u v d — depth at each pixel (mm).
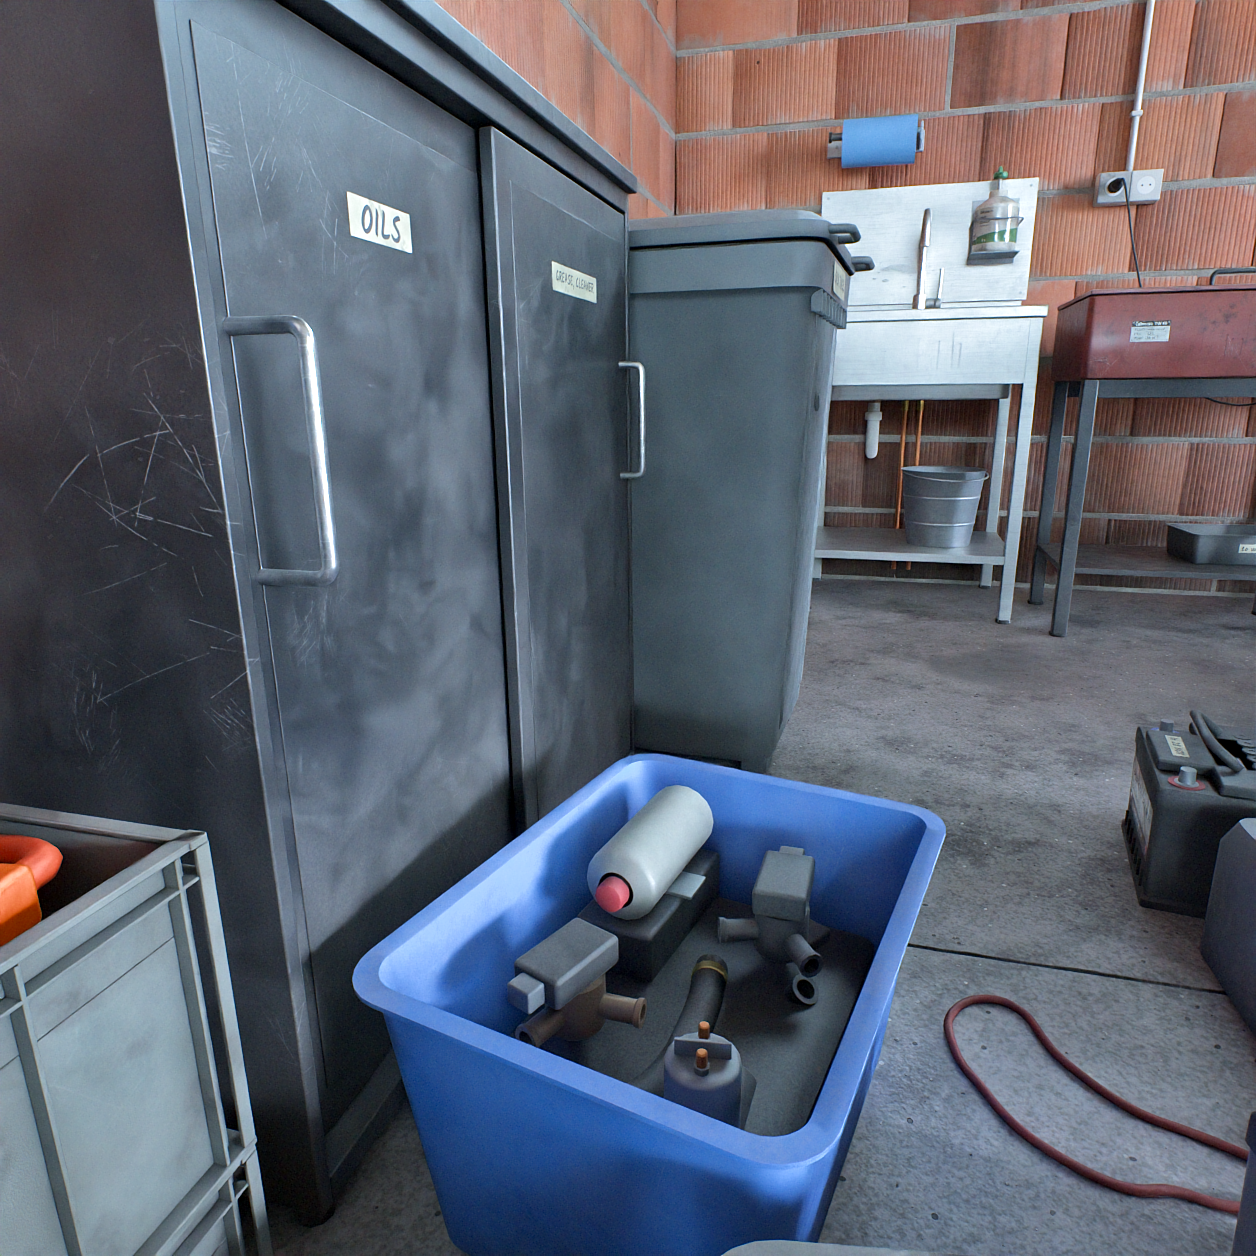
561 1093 543
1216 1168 746
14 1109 377
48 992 389
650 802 879
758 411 1320
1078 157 2618
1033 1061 867
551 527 1027
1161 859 1107
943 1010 940
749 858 936
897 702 1878
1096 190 2598
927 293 2817
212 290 520
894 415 2949
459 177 801
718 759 1592
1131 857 1223
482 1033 557
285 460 591
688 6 2794
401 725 762
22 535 557
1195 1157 757
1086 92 2571
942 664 2139
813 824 896
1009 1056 874
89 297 496
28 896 406
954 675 2054
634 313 1334
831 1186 679
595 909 812
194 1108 482
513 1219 622
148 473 517
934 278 2800
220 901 595
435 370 781
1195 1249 676
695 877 857
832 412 3001
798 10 2724
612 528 1266
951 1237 687
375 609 711
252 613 537
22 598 571
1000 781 1492
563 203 1002
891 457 2988
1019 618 2568
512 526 921
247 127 537
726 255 1252
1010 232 2602
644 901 773
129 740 578
